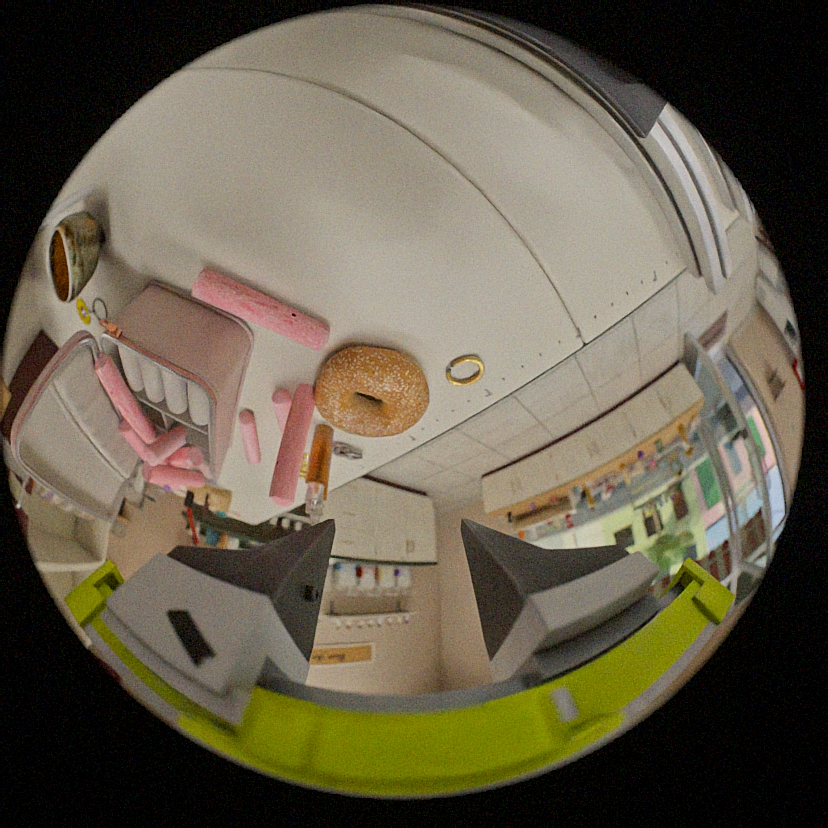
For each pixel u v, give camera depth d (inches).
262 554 2.15
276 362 7.00
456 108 2.10
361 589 79.25
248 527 68.99
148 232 2.93
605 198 2.96
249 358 6.65
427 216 4.09
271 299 5.11
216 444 6.61
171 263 3.93
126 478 6.15
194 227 3.43
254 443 9.66
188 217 3.16
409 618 86.77
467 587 97.67
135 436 5.61
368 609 79.19
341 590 78.11
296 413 6.97
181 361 4.09
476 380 7.50
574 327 6.05
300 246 4.45
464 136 2.63
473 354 6.95
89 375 2.71
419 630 84.96
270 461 12.21
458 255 4.76
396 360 6.34
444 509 133.53
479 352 6.89
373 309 5.84
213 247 4.00
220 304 4.53
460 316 6.00
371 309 5.83
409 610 89.66
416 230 4.34
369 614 75.30
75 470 2.42
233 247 4.15
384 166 3.23
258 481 14.79
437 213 4.03
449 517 128.68
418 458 87.64
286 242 4.33
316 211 3.88
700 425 46.13
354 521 79.68
